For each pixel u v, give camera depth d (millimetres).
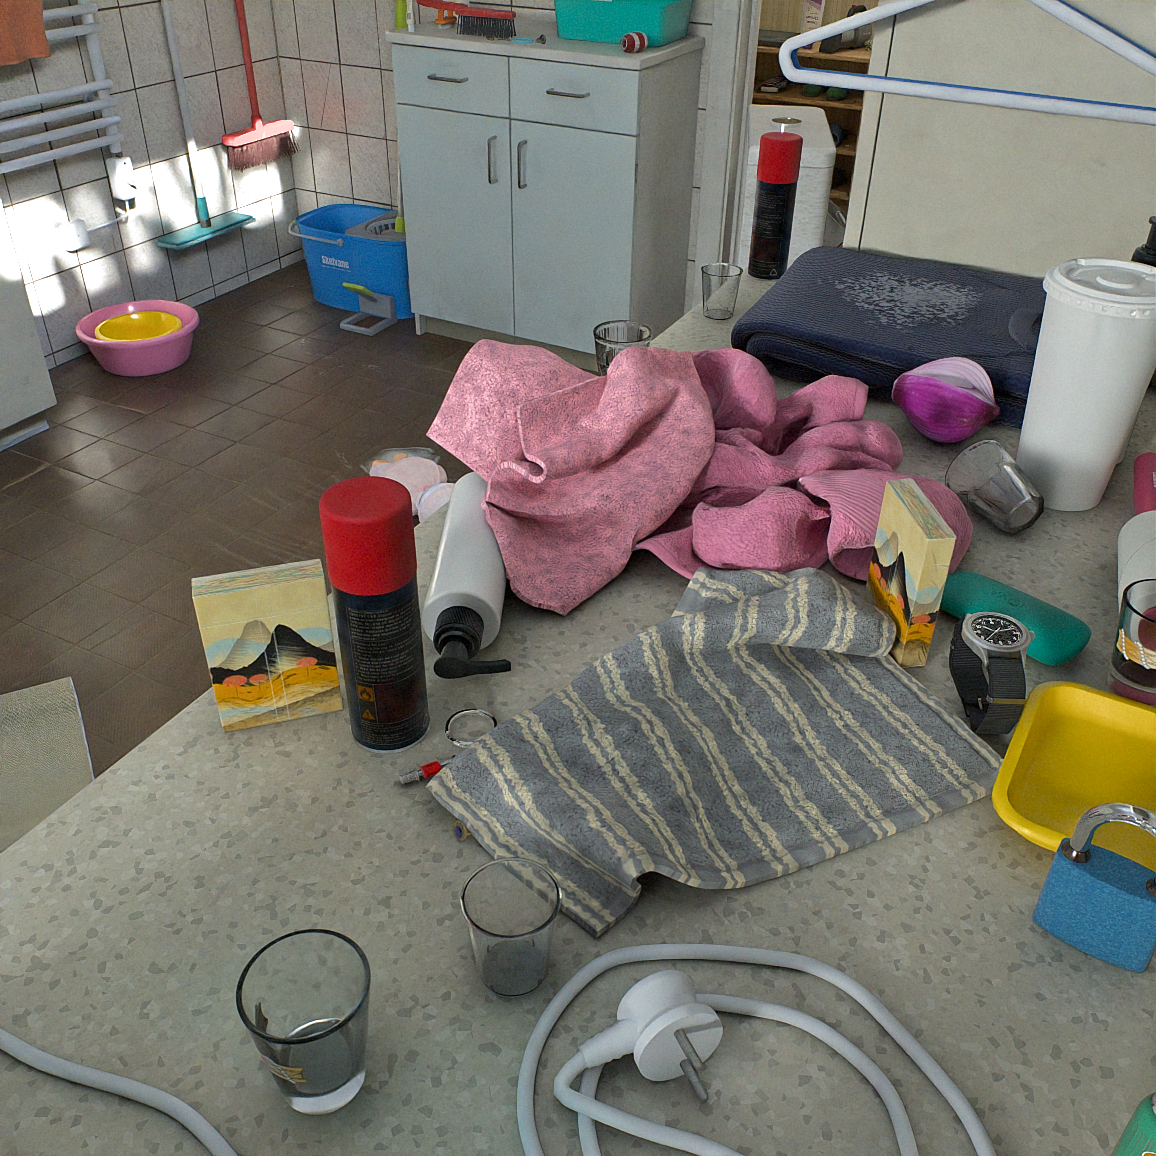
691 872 503
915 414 873
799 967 480
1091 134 1041
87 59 2924
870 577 692
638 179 2748
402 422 2854
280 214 3718
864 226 1186
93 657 2047
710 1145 411
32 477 2596
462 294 3160
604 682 612
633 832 507
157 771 578
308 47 3438
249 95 3377
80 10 2763
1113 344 727
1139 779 577
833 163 1958
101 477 2601
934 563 615
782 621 633
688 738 579
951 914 509
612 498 718
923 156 1122
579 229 2874
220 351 3216
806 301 1005
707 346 1054
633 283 2897
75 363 3134
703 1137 415
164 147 3223
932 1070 439
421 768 575
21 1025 456
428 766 577
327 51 3412
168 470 2631
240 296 3583
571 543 730
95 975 476
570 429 742
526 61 2713
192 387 3013
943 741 599
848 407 828
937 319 989
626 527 721
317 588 571
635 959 483
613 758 562
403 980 477
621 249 2845
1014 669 586
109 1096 431
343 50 3384
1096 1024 463
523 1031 457
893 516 650
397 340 3298
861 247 1199
